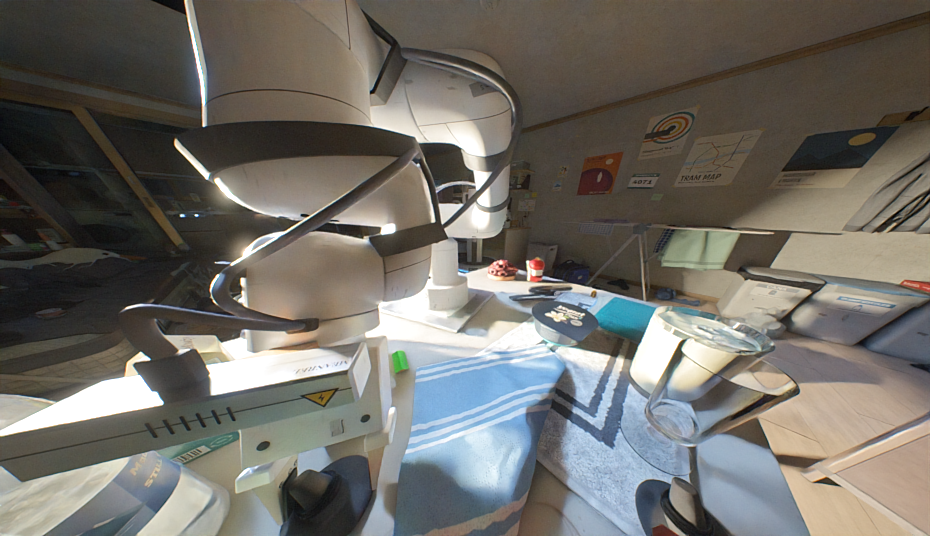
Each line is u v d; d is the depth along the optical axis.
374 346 0.147
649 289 1.971
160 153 2.841
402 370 0.258
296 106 0.101
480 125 0.179
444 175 3.633
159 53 1.326
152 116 1.905
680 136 1.599
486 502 0.136
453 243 0.375
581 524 0.137
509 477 0.146
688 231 1.399
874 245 1.226
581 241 2.396
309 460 0.167
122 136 2.616
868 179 1.173
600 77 1.447
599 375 0.259
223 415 0.070
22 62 1.448
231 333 1.179
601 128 1.914
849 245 1.280
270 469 0.122
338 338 0.126
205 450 0.167
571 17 1.010
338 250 0.133
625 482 0.156
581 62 1.309
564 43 1.165
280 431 0.124
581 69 1.372
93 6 1.017
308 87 0.102
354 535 0.130
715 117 1.457
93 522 0.084
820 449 0.662
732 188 1.514
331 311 0.125
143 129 2.696
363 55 0.128
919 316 1.039
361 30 0.124
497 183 0.240
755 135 1.372
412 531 0.130
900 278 1.207
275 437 0.123
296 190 0.111
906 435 0.452
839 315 1.192
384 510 0.141
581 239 2.389
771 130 1.326
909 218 1.112
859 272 1.288
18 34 1.202
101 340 0.837
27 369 0.733
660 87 1.543
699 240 1.364
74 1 0.994
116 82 1.661
